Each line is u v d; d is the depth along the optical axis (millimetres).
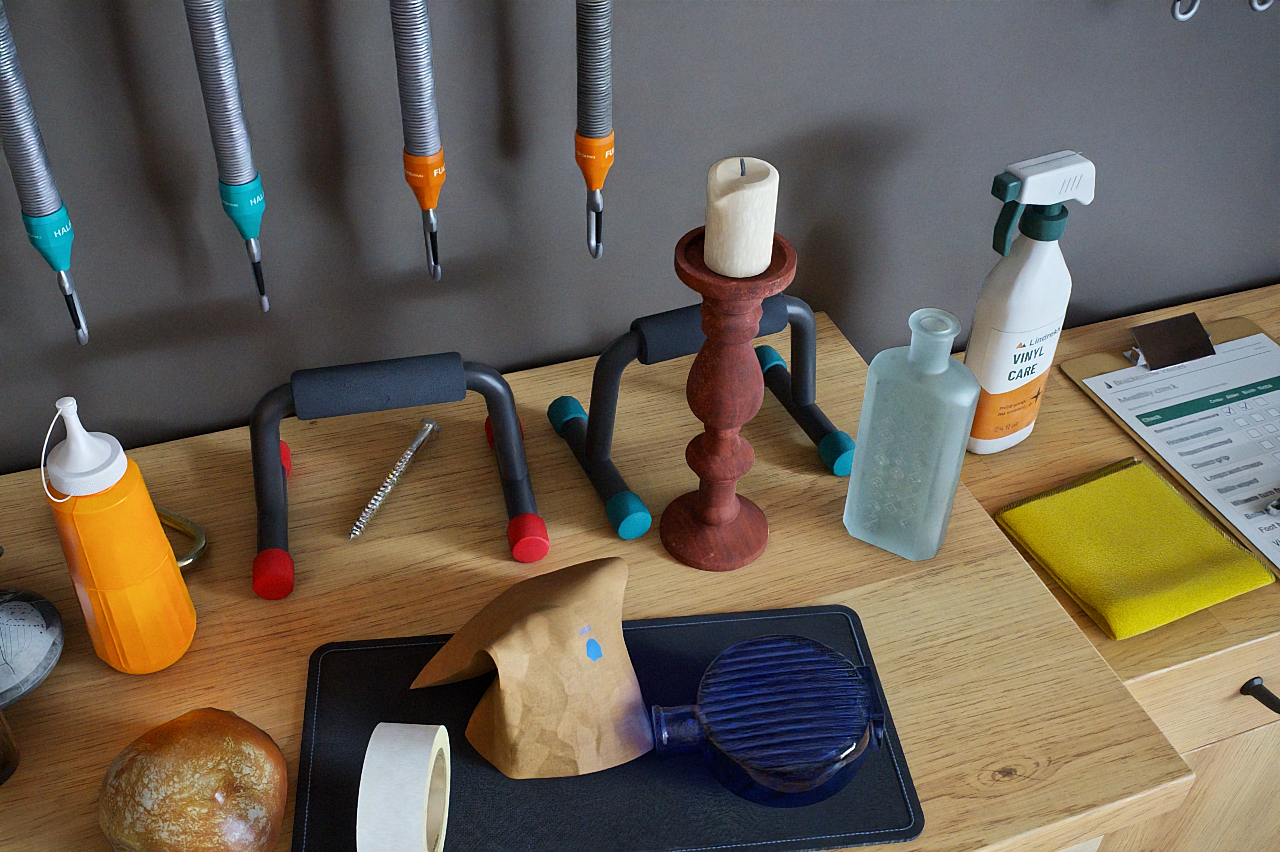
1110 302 1253
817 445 949
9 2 748
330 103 857
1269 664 1019
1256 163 1201
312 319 957
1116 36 1049
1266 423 1117
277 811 691
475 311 1003
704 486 856
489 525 896
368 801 634
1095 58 1056
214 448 954
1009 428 1068
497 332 1023
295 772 737
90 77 792
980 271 1165
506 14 860
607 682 734
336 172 889
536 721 712
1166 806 757
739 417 797
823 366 1044
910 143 1046
